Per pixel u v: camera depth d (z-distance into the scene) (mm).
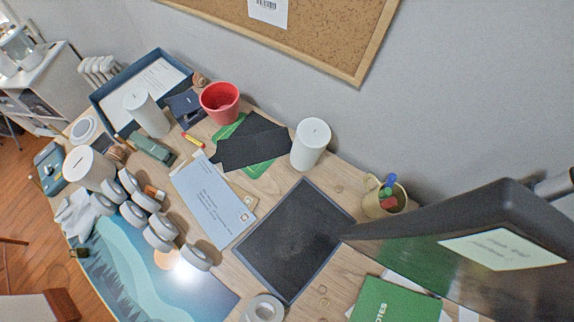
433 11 201
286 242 392
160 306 300
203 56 657
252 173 495
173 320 286
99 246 358
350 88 373
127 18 870
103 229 384
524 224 55
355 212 436
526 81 161
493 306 128
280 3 320
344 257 376
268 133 548
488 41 174
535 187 165
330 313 306
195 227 414
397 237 150
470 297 149
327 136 394
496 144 235
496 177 263
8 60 690
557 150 159
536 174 200
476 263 98
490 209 68
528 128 184
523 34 140
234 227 410
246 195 459
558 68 124
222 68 632
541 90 151
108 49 1026
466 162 295
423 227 115
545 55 131
